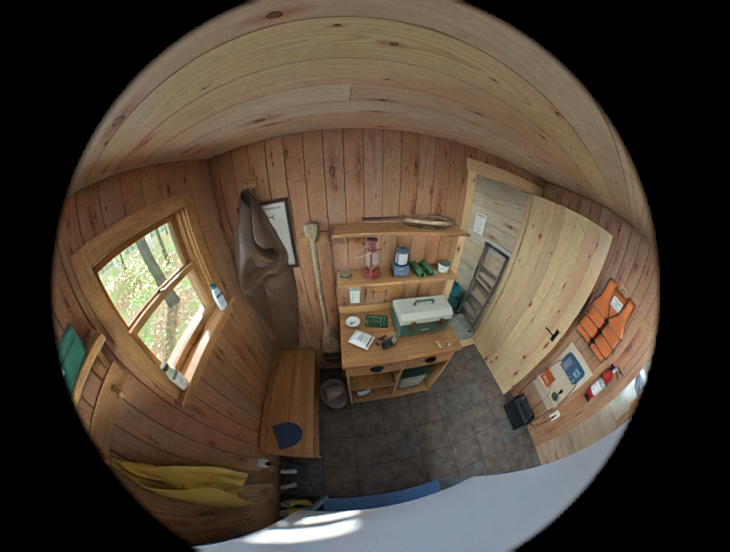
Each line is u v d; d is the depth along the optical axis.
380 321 1.366
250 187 0.819
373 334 1.267
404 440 1.267
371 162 0.842
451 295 2.477
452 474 0.885
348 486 0.921
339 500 0.705
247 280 1.000
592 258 0.477
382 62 0.161
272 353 1.606
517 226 1.364
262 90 0.217
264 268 1.068
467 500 0.253
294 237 1.059
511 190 1.308
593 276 0.483
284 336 1.418
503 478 0.272
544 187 0.875
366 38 0.088
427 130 0.652
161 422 0.274
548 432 0.669
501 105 0.195
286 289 1.163
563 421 0.549
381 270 1.210
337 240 1.105
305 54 0.121
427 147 0.791
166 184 0.404
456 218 1.074
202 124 0.254
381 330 1.295
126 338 0.239
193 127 0.240
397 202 0.992
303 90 0.270
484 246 1.918
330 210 0.988
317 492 0.855
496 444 0.989
